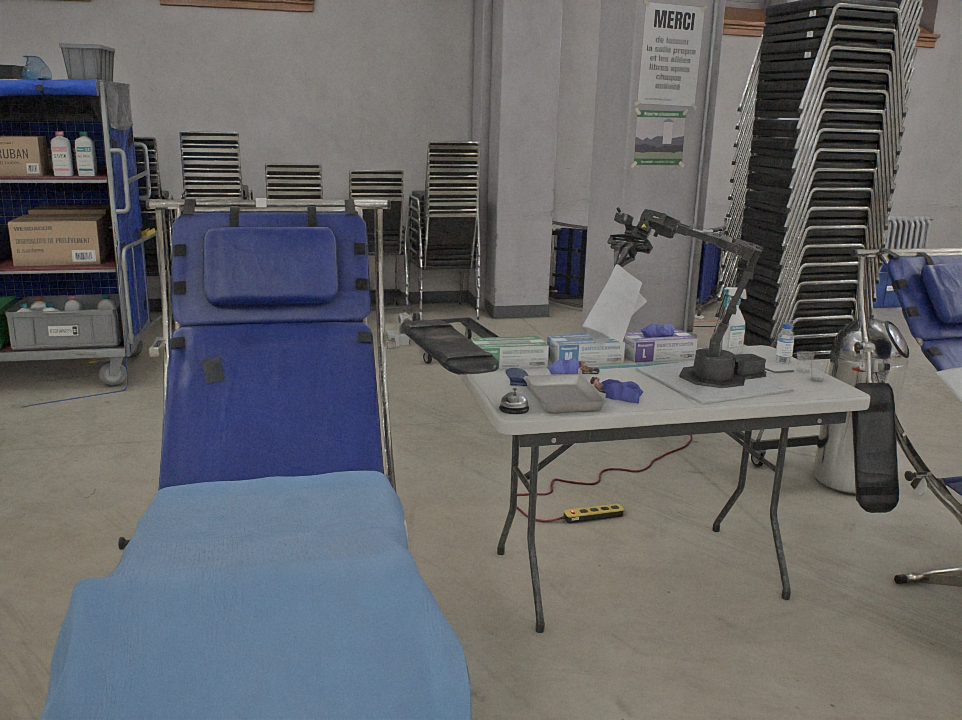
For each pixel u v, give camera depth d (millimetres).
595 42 6623
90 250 4479
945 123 7615
